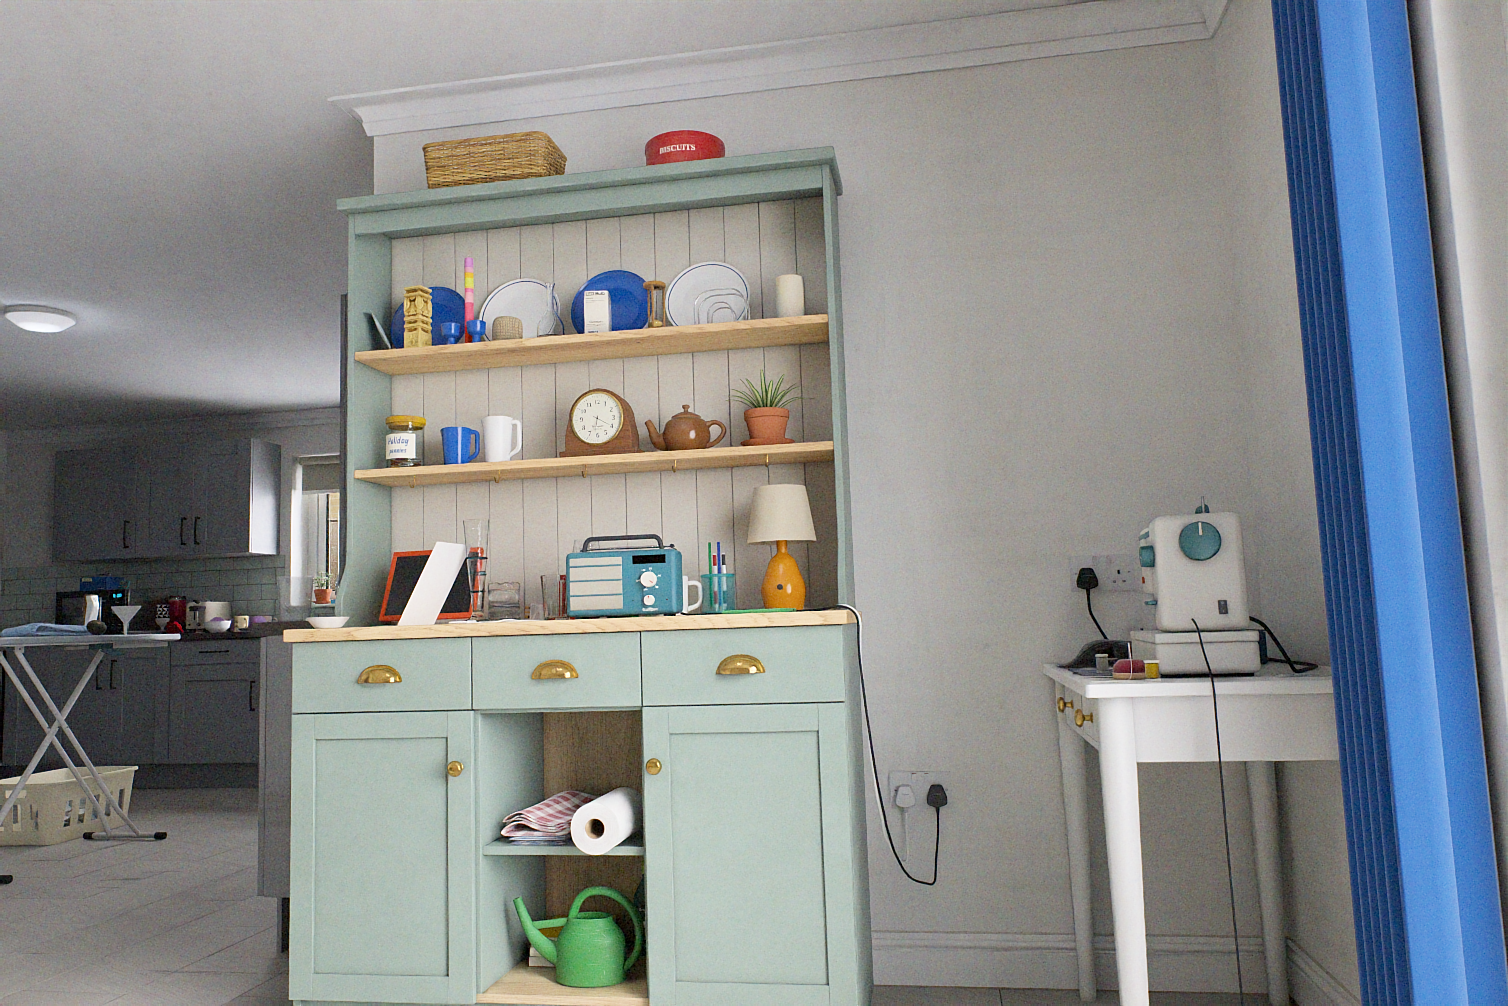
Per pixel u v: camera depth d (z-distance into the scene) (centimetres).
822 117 287.1
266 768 311.0
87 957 307.7
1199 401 263.4
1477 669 154.3
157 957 305.4
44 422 731.5
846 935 221.3
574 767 277.2
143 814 561.8
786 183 262.9
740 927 225.9
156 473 705.9
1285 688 177.9
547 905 274.9
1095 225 271.9
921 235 279.3
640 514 281.1
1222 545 192.5
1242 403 261.7
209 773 654.3
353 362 278.2
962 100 281.0
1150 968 251.2
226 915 349.6
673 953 226.9
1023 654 264.6
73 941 325.0
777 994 222.5
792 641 229.1
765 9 267.7
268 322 518.0
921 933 261.7
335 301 489.1
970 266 276.3
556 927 260.8
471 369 293.0
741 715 229.5
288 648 313.5
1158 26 272.2
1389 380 153.6
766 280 281.5
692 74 291.7
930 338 276.3
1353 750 163.4
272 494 714.4
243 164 345.0
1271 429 242.1
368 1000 237.3
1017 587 266.5
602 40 279.3
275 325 523.4
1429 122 160.0
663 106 295.2
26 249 412.4
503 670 239.5
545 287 290.5
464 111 302.9
